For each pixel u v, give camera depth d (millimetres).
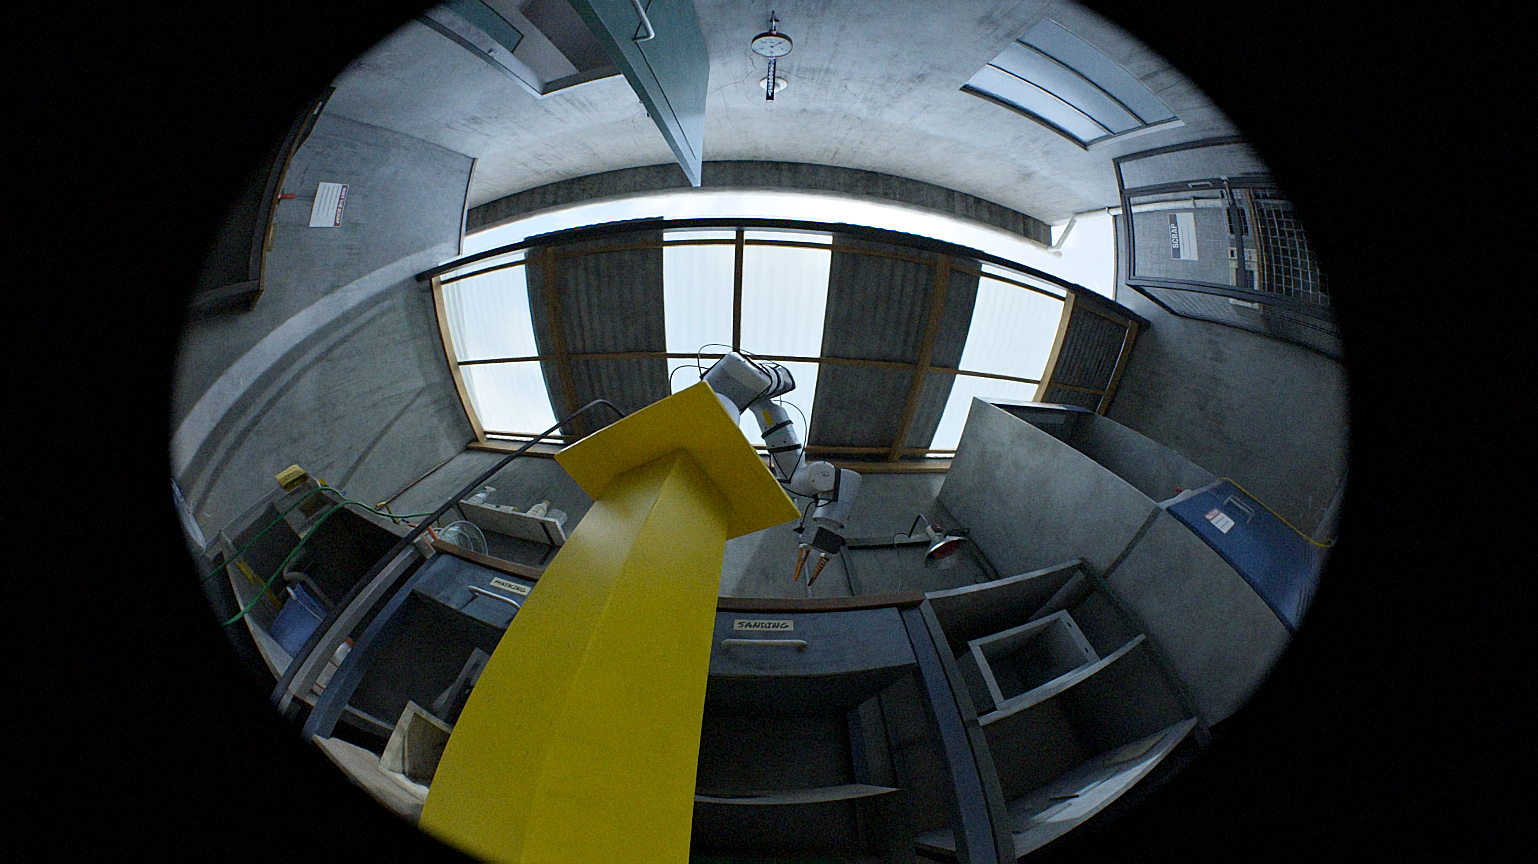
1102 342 1712
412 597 348
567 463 349
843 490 879
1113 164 645
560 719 65
